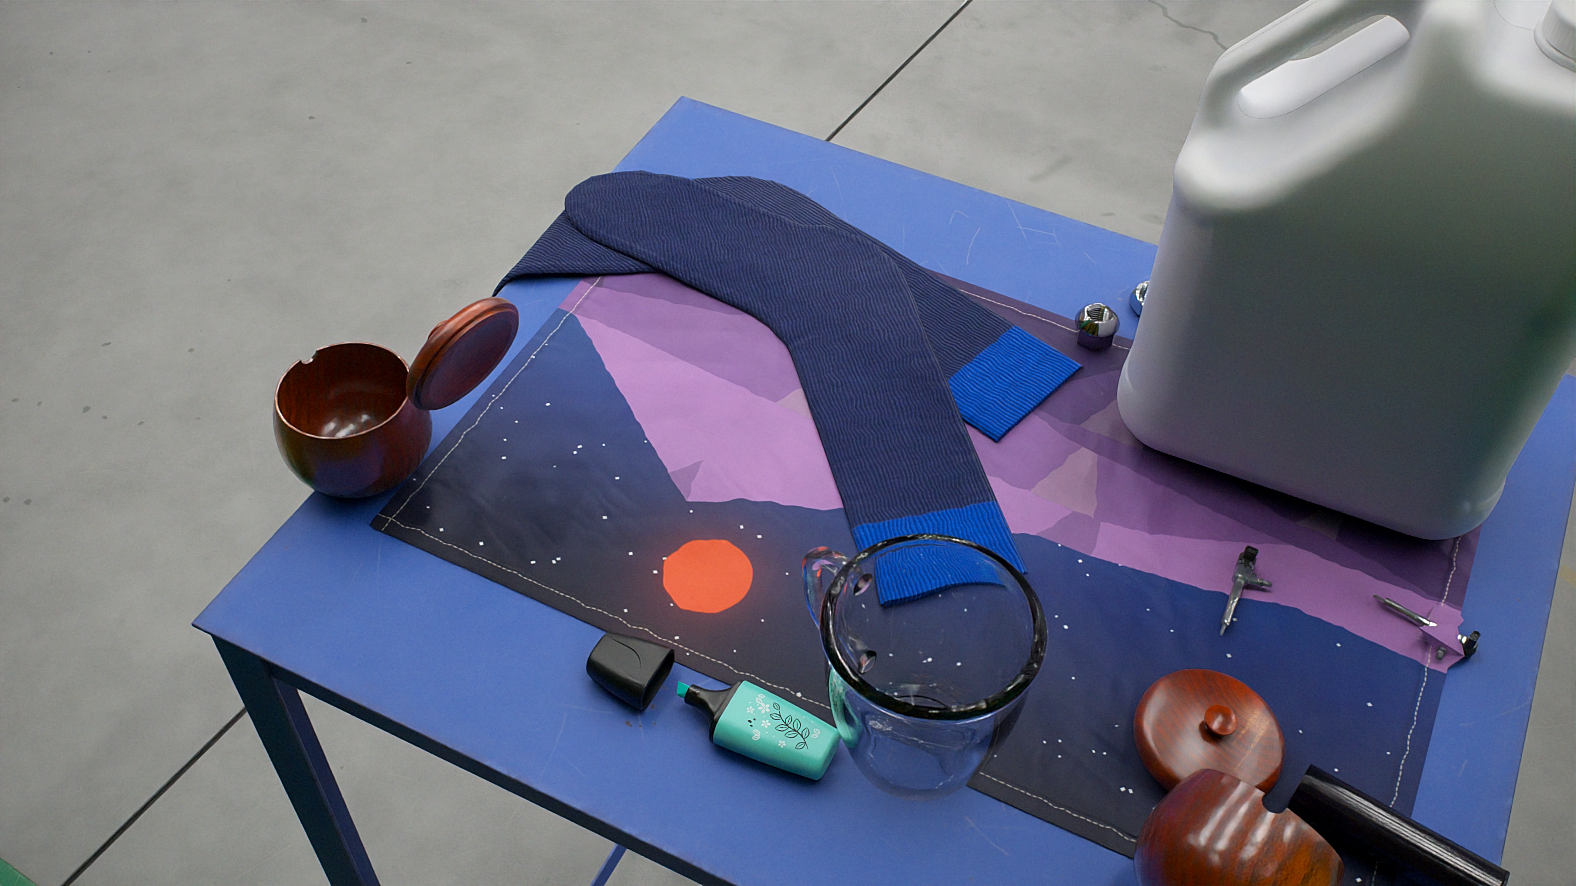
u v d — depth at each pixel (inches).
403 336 78.48
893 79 94.31
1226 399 28.11
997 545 28.79
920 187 36.25
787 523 29.27
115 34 96.37
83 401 75.10
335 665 27.00
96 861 58.85
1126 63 95.81
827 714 26.43
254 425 74.19
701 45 96.50
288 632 27.46
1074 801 25.37
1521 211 23.14
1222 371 27.68
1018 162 88.91
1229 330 26.96
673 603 27.97
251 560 28.54
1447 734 26.37
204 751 62.30
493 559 28.59
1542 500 29.96
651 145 37.19
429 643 27.34
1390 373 26.09
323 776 33.45
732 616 27.79
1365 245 24.57
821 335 32.46
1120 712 26.54
